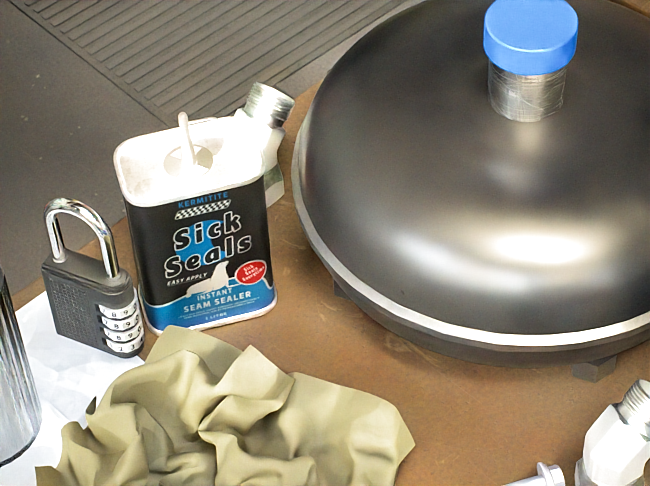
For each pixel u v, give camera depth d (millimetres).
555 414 841
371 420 818
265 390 799
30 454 835
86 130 2238
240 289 871
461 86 849
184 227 825
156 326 880
